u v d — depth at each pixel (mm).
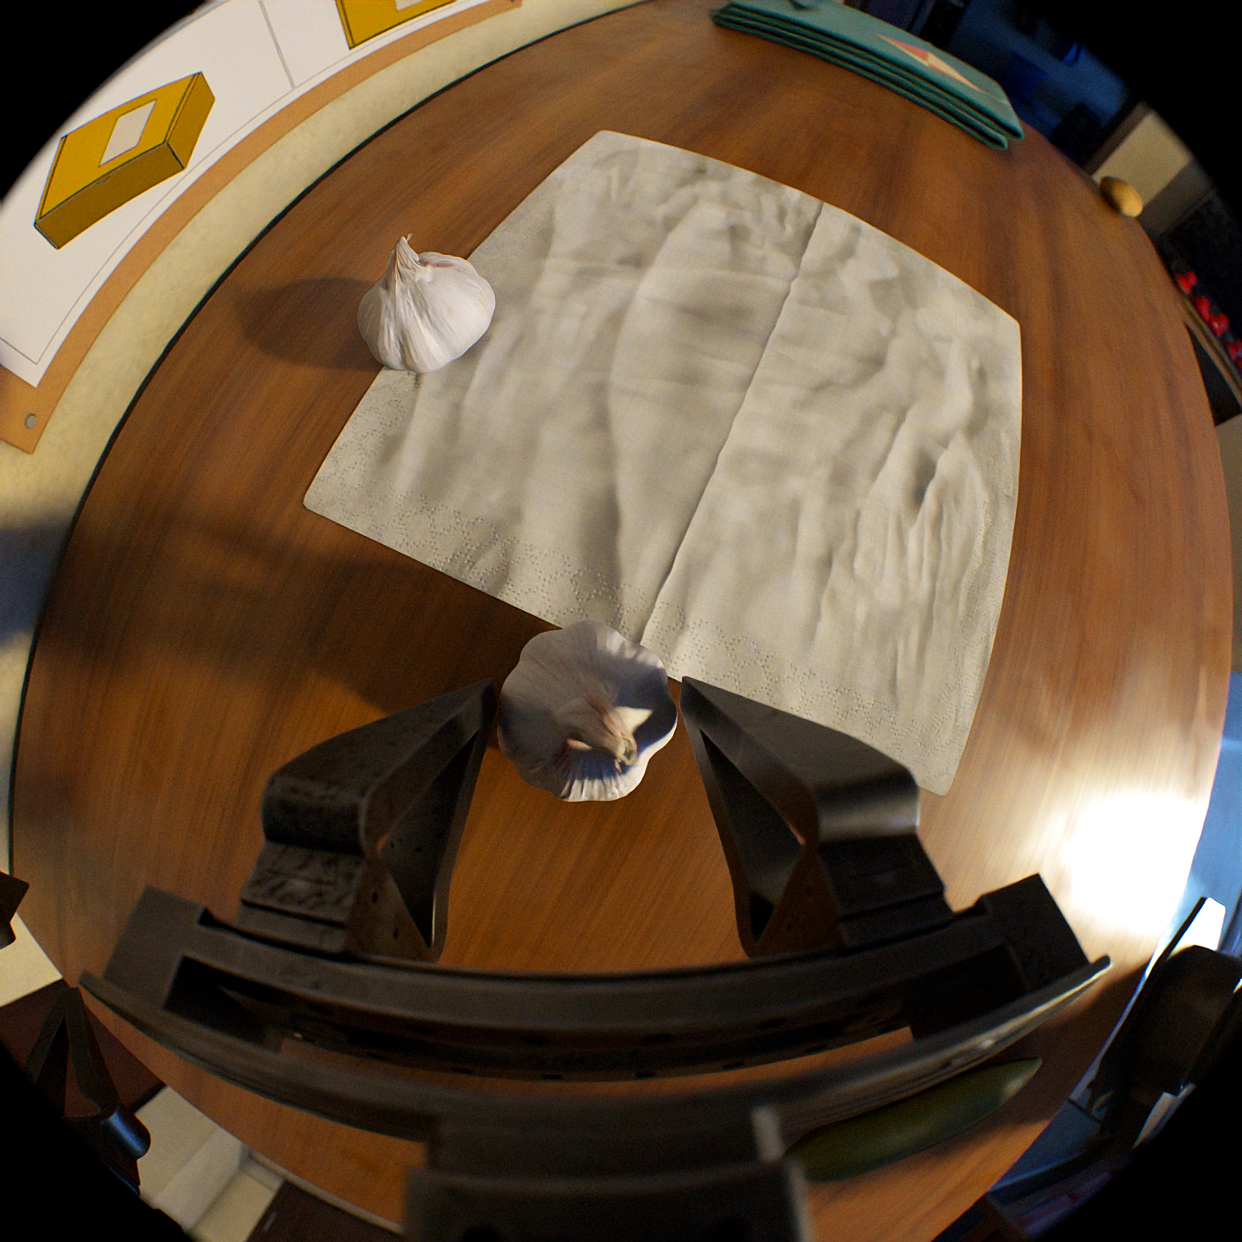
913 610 177
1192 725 183
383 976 51
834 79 244
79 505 174
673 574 174
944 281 204
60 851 141
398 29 139
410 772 84
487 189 197
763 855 102
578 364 183
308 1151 129
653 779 166
